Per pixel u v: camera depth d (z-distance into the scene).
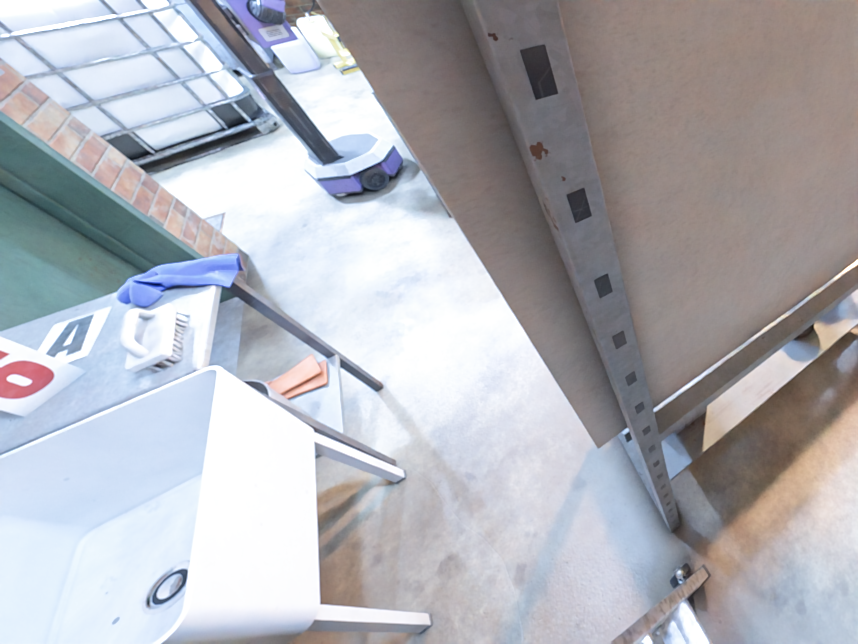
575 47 0.263
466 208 0.281
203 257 1.943
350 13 0.189
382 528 1.380
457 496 1.448
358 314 2.016
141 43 2.630
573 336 0.446
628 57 0.290
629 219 0.391
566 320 0.422
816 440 1.582
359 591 1.263
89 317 1.003
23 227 1.436
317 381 1.426
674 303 0.543
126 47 2.598
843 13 0.408
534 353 1.858
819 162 0.563
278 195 2.711
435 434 1.602
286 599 0.791
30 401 0.833
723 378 0.772
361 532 1.372
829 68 0.448
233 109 3.096
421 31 0.209
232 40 2.031
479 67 0.235
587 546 1.343
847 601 1.244
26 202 1.487
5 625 0.769
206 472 0.755
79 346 0.945
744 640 1.183
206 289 1.069
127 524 0.947
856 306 1.789
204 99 2.958
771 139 0.459
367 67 0.204
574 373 0.491
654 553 1.330
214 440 0.801
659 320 0.545
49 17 2.346
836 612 1.226
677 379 0.708
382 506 1.427
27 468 0.806
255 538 0.787
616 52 0.282
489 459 1.536
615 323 0.408
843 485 1.470
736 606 1.236
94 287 1.565
